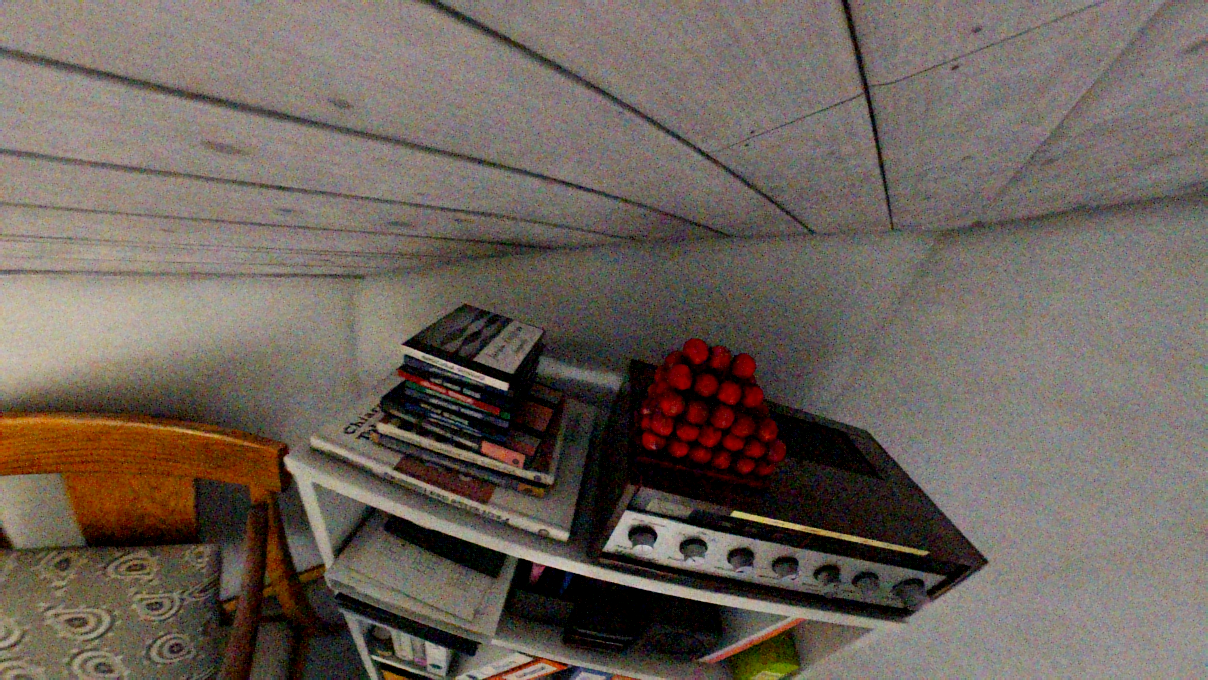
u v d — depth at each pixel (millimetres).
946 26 122
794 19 125
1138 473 360
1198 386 321
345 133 184
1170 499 339
